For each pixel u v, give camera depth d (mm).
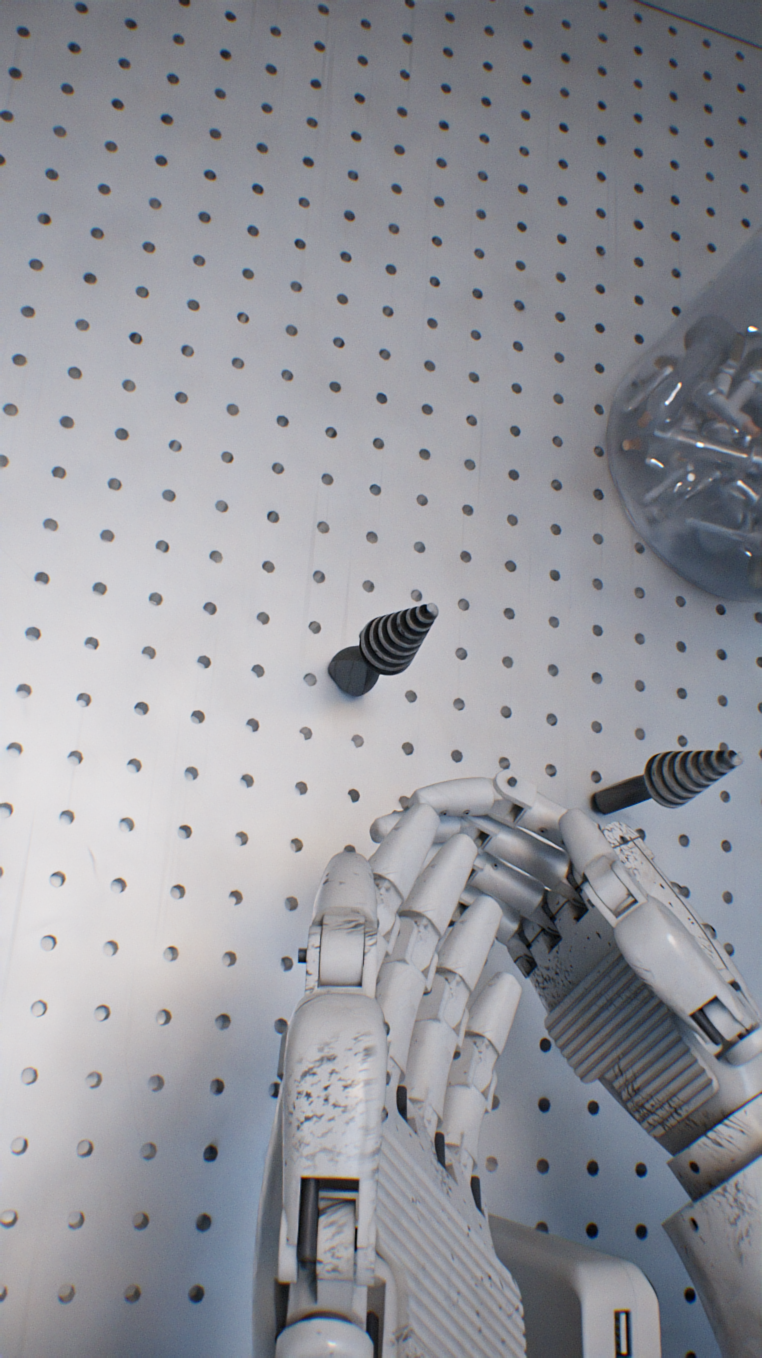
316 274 629
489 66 712
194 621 555
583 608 630
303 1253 213
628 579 645
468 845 362
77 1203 474
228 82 643
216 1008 512
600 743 612
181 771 534
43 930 497
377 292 639
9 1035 482
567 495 646
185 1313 476
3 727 513
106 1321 466
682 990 374
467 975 351
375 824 431
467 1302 266
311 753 557
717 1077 402
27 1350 455
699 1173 399
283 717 557
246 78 647
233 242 617
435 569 606
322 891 263
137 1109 491
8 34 604
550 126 714
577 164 713
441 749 580
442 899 348
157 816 525
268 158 638
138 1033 498
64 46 614
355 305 632
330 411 610
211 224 615
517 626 613
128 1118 488
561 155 710
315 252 632
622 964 422
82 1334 462
